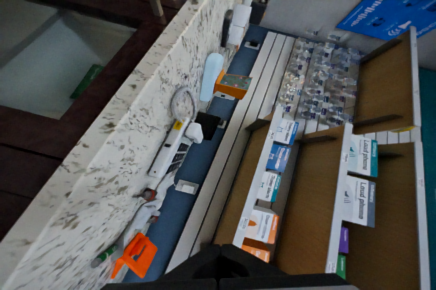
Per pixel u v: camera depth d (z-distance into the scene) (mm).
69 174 105
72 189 103
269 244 508
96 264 182
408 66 568
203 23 194
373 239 449
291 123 496
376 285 403
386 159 506
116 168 144
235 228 377
